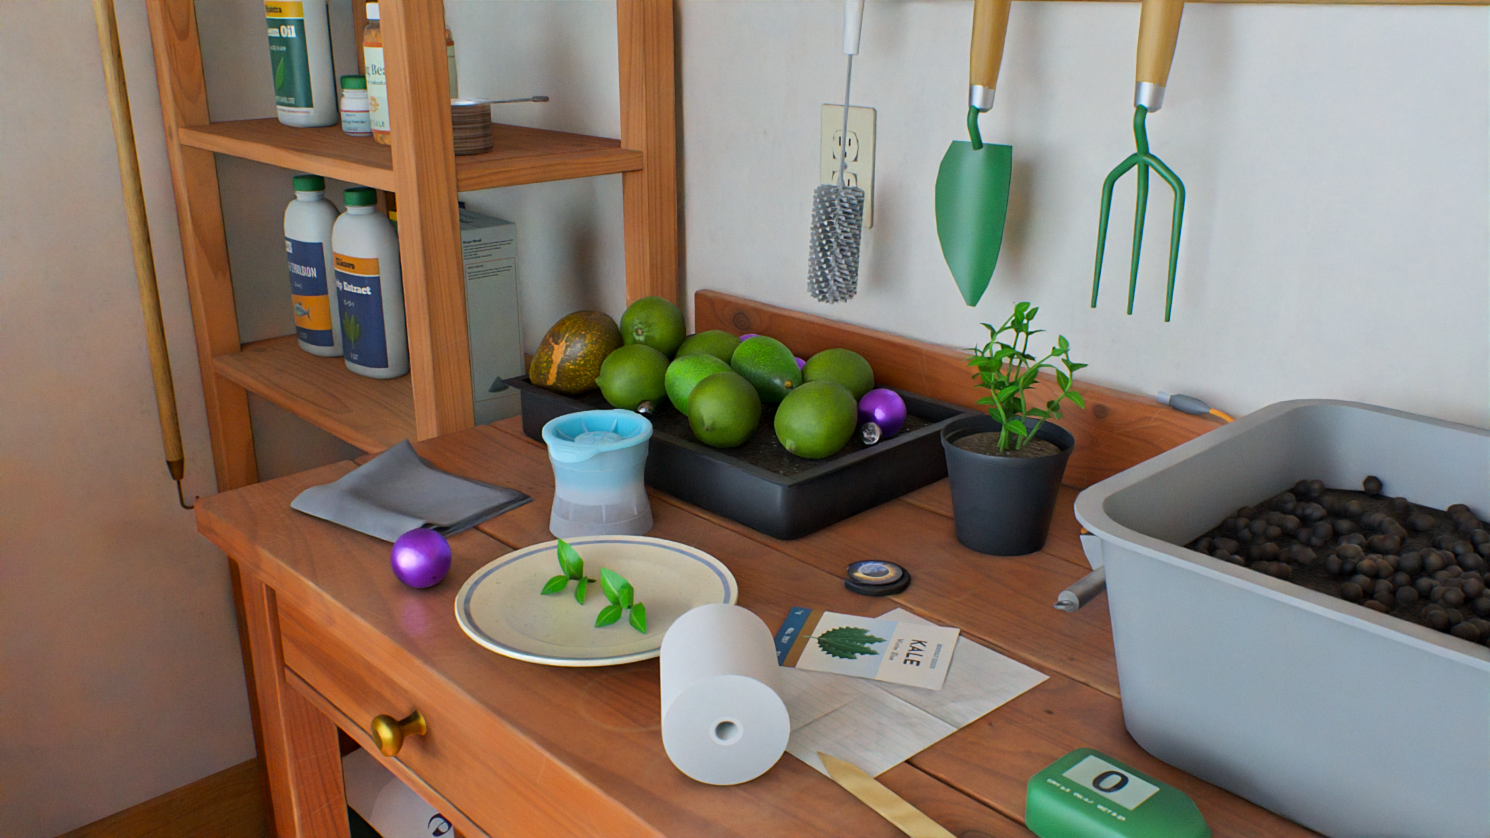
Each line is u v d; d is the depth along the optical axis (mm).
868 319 1283
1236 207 978
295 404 1538
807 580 931
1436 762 585
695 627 725
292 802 1130
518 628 838
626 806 677
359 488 1065
